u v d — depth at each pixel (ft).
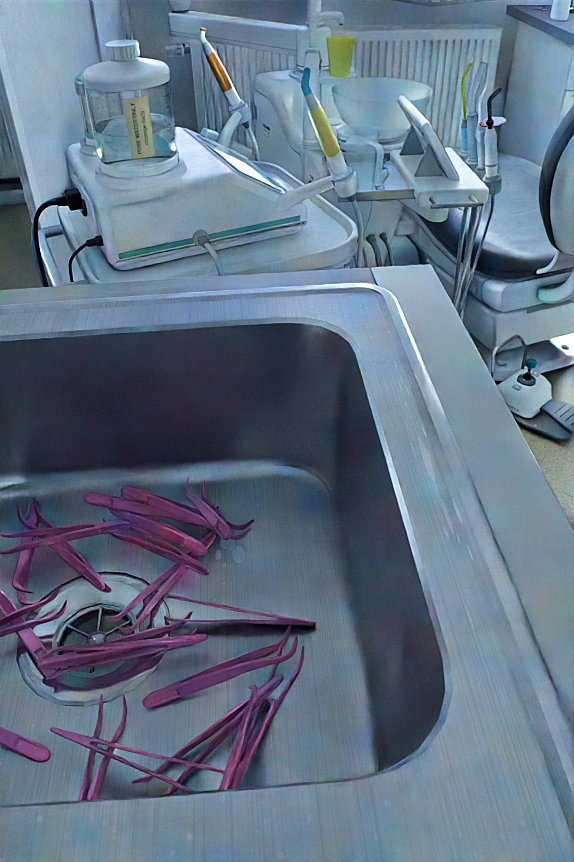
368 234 5.894
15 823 0.818
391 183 4.656
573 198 4.780
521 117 9.501
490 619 1.035
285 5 9.198
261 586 1.697
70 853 0.791
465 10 9.404
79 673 1.539
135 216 2.688
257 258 2.931
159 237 2.788
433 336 1.657
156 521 1.815
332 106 6.089
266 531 1.836
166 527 1.766
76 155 3.015
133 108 2.479
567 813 0.813
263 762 1.358
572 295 5.558
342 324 1.701
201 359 1.783
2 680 1.509
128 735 1.409
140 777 1.339
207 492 1.951
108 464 1.966
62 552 1.753
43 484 1.966
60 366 1.760
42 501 1.935
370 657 1.472
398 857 0.783
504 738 0.891
